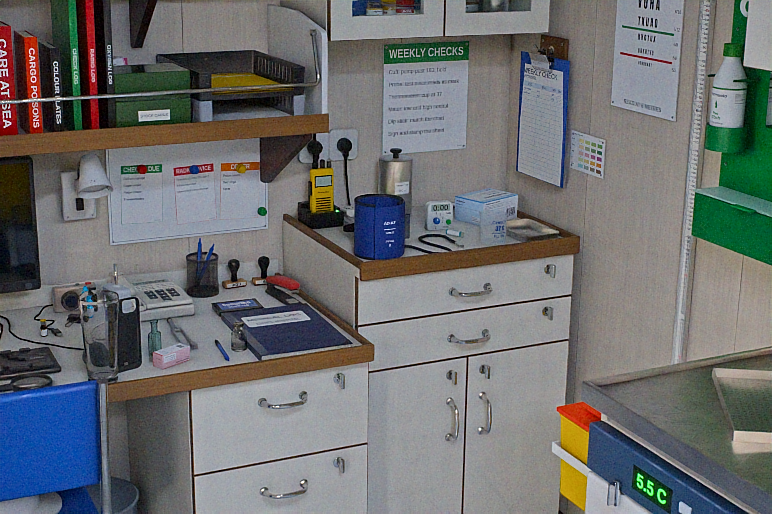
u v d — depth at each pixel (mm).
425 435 3063
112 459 3245
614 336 3147
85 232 3056
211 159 3143
